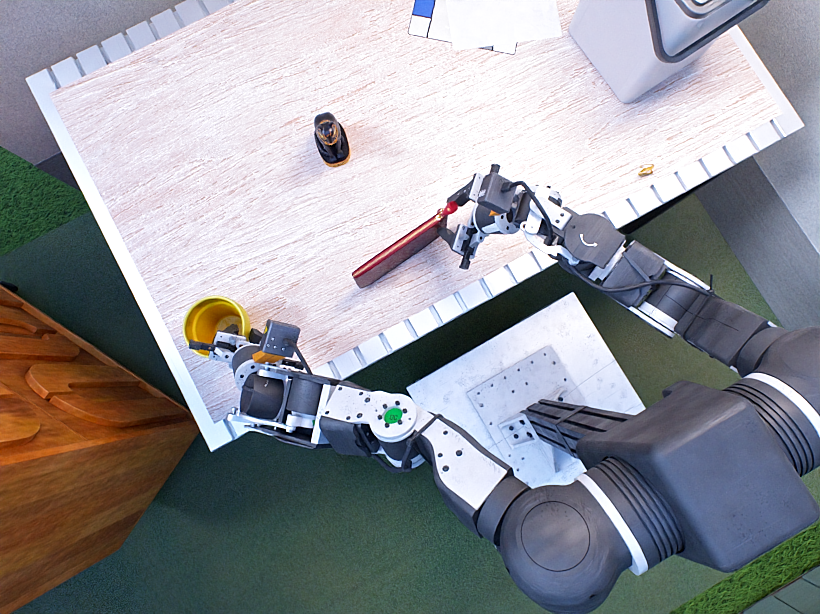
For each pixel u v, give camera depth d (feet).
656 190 3.314
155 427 4.262
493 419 3.984
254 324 3.215
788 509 1.502
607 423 2.415
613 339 5.634
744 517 1.500
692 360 5.604
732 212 5.447
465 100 3.383
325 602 5.328
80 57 3.431
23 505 2.917
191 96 3.394
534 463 3.944
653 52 2.857
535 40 3.430
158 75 3.412
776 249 5.163
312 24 3.451
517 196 2.510
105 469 3.586
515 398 4.002
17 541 3.089
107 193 3.319
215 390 3.168
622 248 2.405
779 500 1.505
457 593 5.332
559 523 1.602
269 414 2.397
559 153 3.338
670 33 2.682
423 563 5.368
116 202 3.311
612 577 1.541
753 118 3.359
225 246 3.275
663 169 3.322
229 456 5.505
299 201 3.308
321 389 2.265
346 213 3.297
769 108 3.366
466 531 5.404
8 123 4.320
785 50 4.065
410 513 5.427
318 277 3.248
